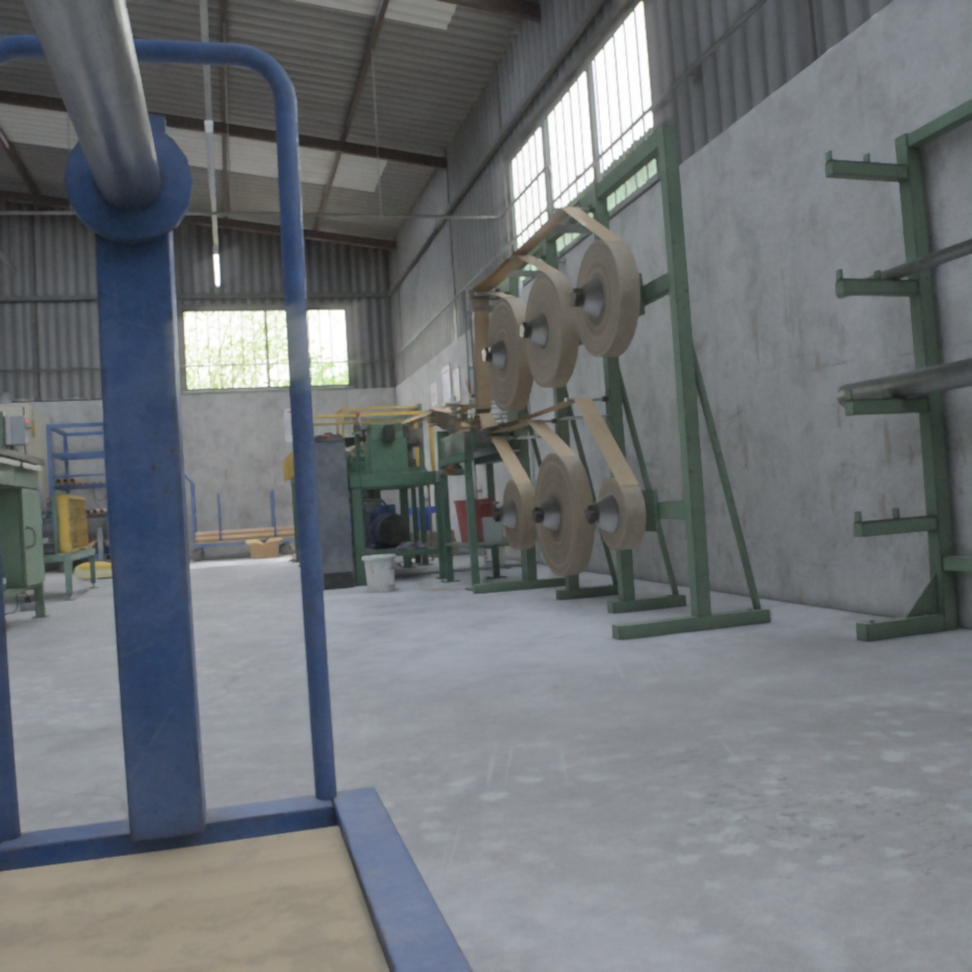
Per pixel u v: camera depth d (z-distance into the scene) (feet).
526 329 12.536
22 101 24.295
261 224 34.580
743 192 12.082
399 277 34.855
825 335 10.608
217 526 35.700
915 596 9.399
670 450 14.570
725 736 5.617
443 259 28.708
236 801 4.936
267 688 8.136
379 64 22.714
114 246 2.864
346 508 17.998
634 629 9.625
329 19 20.607
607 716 6.341
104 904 2.423
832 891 3.364
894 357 9.508
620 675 7.735
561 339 12.024
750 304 12.100
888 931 3.020
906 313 9.292
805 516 11.195
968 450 8.594
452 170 26.886
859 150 9.808
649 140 10.333
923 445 8.863
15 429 18.682
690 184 13.431
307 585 3.182
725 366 12.810
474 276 25.283
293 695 7.757
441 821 4.443
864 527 8.508
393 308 37.441
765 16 11.316
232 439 35.981
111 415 2.844
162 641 2.860
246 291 36.352
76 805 4.991
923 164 8.907
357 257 37.687
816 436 10.892
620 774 5.007
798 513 11.333
